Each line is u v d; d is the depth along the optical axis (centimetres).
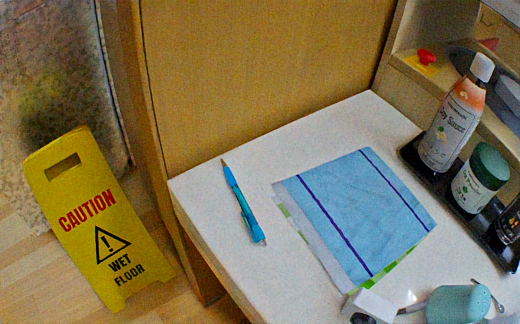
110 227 72.9
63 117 81.6
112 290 81.2
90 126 93.7
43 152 52.2
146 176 94.2
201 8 25.7
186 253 57.8
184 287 96.7
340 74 49.5
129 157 121.3
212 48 30.2
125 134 110.3
